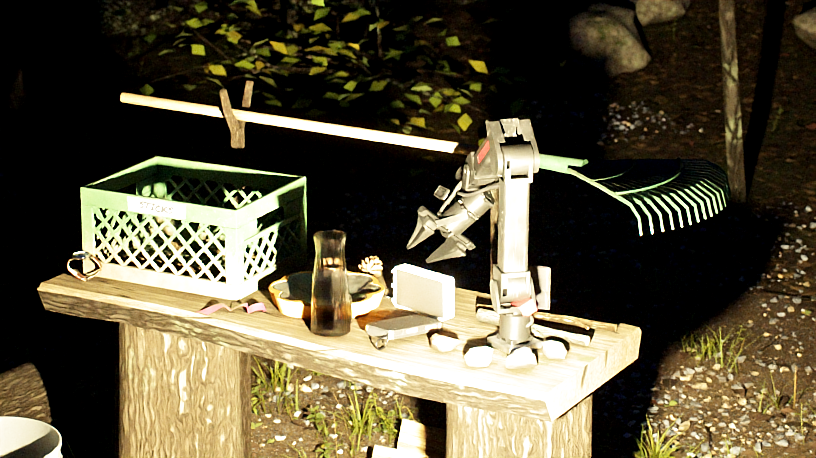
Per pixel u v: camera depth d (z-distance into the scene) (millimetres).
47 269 6625
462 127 7673
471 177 4201
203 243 4678
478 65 7966
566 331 4139
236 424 4562
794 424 5364
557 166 4360
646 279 6345
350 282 4366
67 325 6101
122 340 4485
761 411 5472
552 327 4162
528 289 4028
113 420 5285
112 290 4386
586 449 4088
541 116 8661
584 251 6833
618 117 8649
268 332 4134
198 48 8009
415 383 3947
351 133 4625
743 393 5571
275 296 4238
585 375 3956
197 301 4317
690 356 5844
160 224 4733
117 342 4516
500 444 3995
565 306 6288
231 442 4549
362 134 4611
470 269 6659
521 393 3833
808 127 8462
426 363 3962
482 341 4082
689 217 4124
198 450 4489
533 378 3885
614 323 4186
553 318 4182
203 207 4310
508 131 4019
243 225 4312
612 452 5171
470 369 3931
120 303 4333
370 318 4214
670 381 5664
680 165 4338
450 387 3903
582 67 9265
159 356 4425
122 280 4445
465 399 3904
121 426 4544
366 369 4000
